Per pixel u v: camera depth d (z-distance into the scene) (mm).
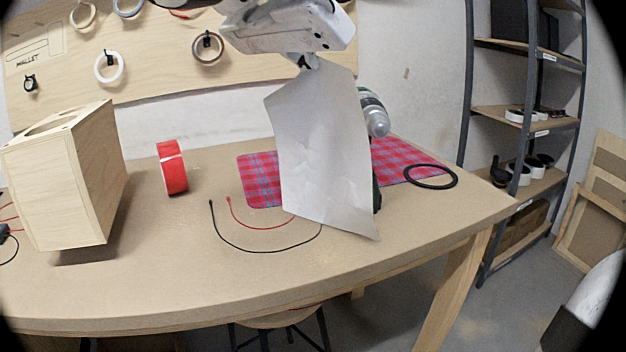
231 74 920
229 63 904
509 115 1113
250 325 616
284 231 545
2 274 341
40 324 289
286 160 553
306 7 284
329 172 492
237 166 828
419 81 1192
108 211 459
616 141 1030
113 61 763
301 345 1162
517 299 1198
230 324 849
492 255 1247
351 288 540
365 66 1086
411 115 1241
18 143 299
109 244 492
